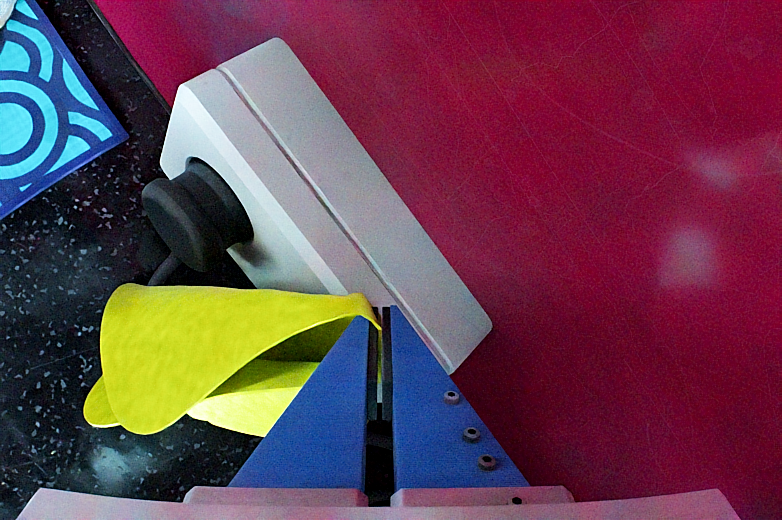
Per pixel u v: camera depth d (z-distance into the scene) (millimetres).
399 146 191
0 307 250
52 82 279
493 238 186
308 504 70
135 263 286
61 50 284
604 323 174
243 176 185
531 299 192
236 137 184
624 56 119
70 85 284
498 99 150
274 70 196
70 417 256
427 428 88
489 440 86
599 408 203
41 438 247
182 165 216
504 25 135
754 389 146
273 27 200
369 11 163
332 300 131
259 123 189
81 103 285
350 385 100
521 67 139
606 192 144
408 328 121
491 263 195
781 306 125
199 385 139
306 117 198
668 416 179
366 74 181
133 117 301
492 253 191
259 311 139
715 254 132
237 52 227
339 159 200
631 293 159
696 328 149
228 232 201
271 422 230
